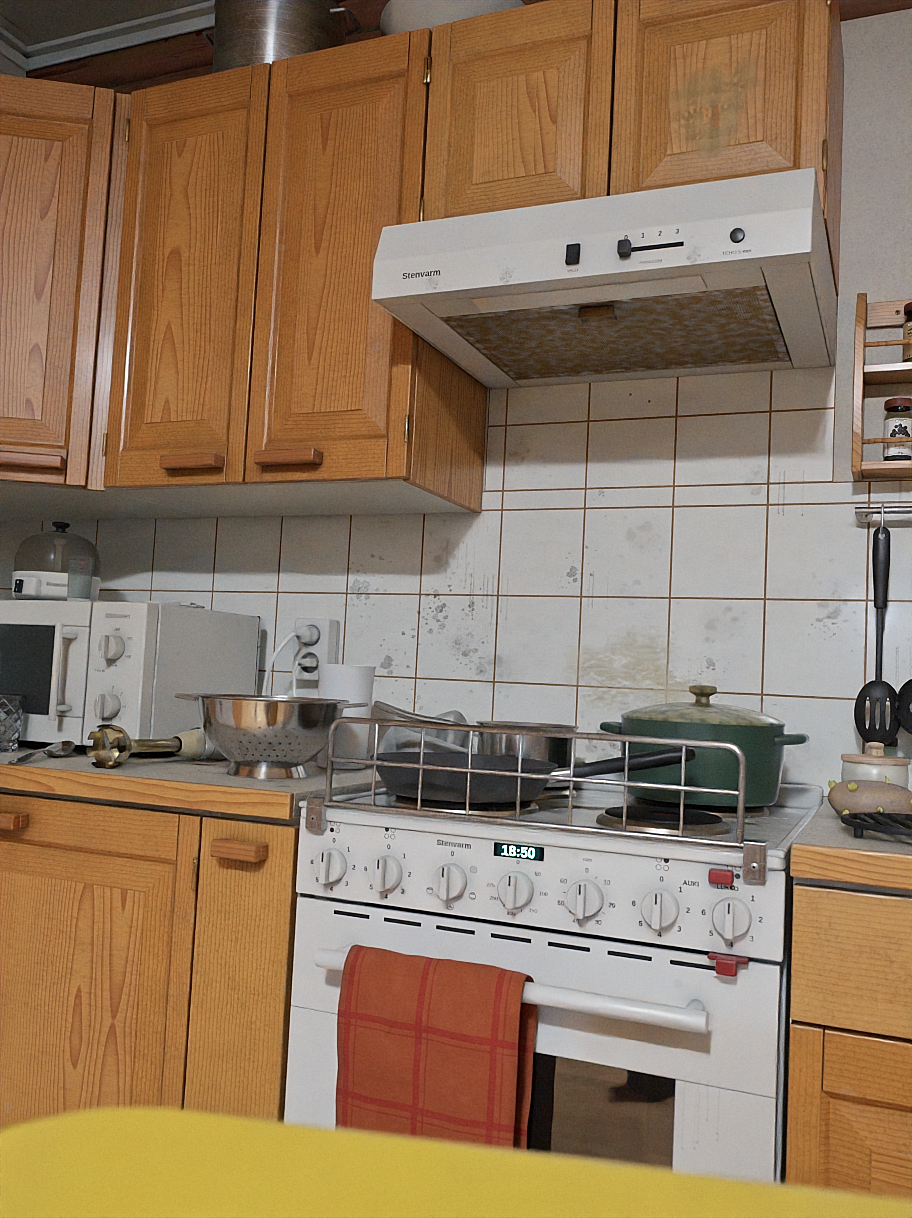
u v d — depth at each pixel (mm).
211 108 1832
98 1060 1442
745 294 1416
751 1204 308
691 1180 322
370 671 1746
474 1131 1142
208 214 1815
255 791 1356
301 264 1732
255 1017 1351
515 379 1858
